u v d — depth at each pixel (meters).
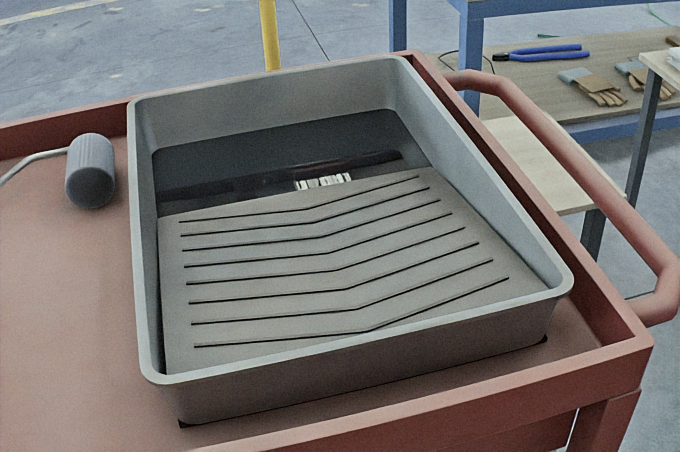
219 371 0.449
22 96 2.815
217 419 0.490
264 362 0.454
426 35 3.069
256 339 0.491
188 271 0.583
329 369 0.484
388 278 0.550
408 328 0.473
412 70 0.766
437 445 0.473
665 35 2.662
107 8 3.561
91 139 0.714
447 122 0.679
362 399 0.509
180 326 0.515
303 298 0.535
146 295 0.511
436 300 0.518
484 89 0.831
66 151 0.742
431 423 0.455
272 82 0.773
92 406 0.507
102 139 0.724
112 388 0.521
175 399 0.465
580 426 0.555
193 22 3.309
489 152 0.686
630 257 1.896
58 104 2.731
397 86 0.803
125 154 0.780
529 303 0.487
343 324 0.502
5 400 0.510
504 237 0.592
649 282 1.815
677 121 2.216
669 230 1.979
